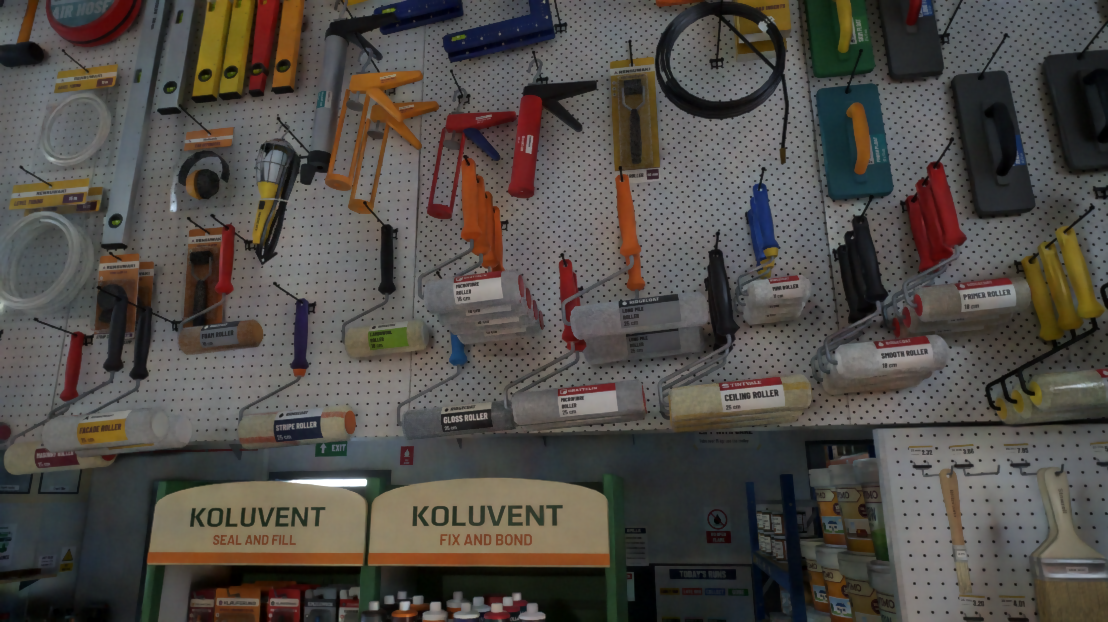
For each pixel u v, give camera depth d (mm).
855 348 1266
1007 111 1435
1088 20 1555
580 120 1707
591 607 1653
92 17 1962
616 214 1628
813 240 1533
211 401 1682
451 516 1460
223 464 6303
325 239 1743
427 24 1818
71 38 1980
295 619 1557
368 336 1572
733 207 1584
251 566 1819
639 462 5687
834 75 1596
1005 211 1446
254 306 1729
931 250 1383
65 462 1623
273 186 1571
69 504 6229
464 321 1379
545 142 1708
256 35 1882
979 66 1570
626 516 5597
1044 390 1195
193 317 1630
